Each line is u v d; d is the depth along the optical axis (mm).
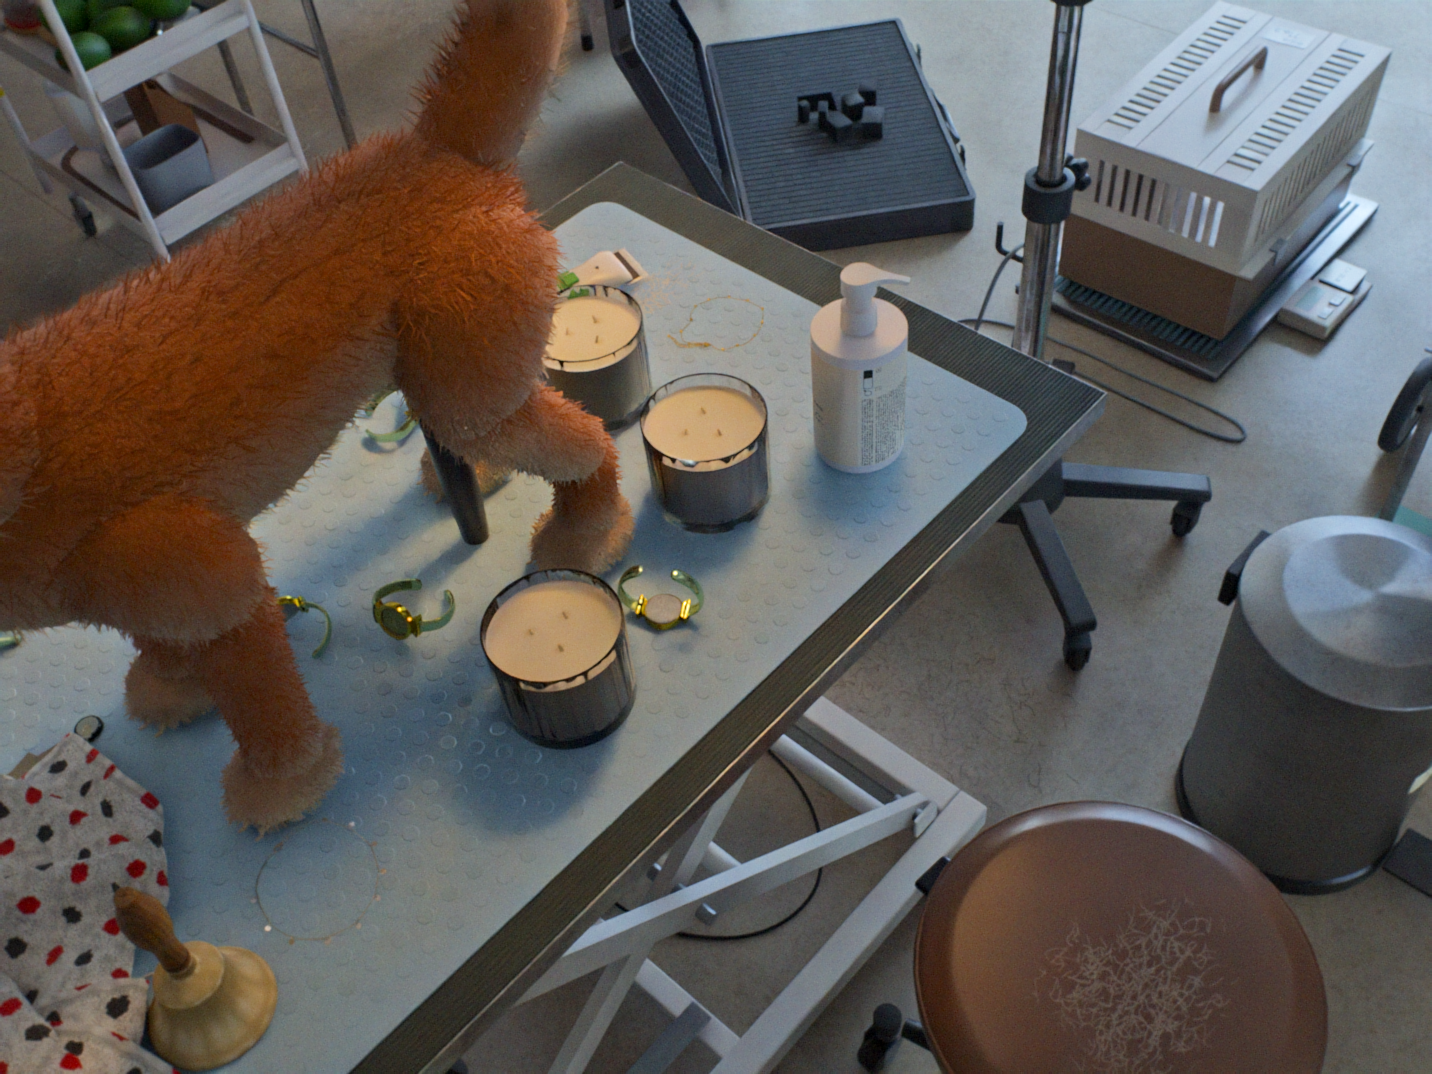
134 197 2344
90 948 909
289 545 1170
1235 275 2142
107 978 890
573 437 1012
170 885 965
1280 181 2086
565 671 963
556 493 1081
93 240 2750
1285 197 2156
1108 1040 1118
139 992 885
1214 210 2094
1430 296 2313
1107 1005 1138
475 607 1108
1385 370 2209
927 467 1167
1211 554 1994
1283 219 2195
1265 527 2019
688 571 1113
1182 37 2311
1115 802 1279
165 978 854
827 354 1079
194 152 2435
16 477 744
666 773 994
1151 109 2191
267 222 850
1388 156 2574
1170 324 2288
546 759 1007
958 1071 1127
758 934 1667
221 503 826
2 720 1072
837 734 1775
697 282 1355
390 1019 888
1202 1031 1117
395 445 1239
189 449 793
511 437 955
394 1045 879
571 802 982
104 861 926
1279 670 1402
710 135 2633
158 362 785
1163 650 1892
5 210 2847
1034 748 1808
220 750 1037
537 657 973
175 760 1034
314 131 2948
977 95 2824
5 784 999
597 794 983
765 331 1299
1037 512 1932
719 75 2836
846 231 2504
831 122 2627
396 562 1147
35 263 2715
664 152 2785
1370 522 1501
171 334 788
